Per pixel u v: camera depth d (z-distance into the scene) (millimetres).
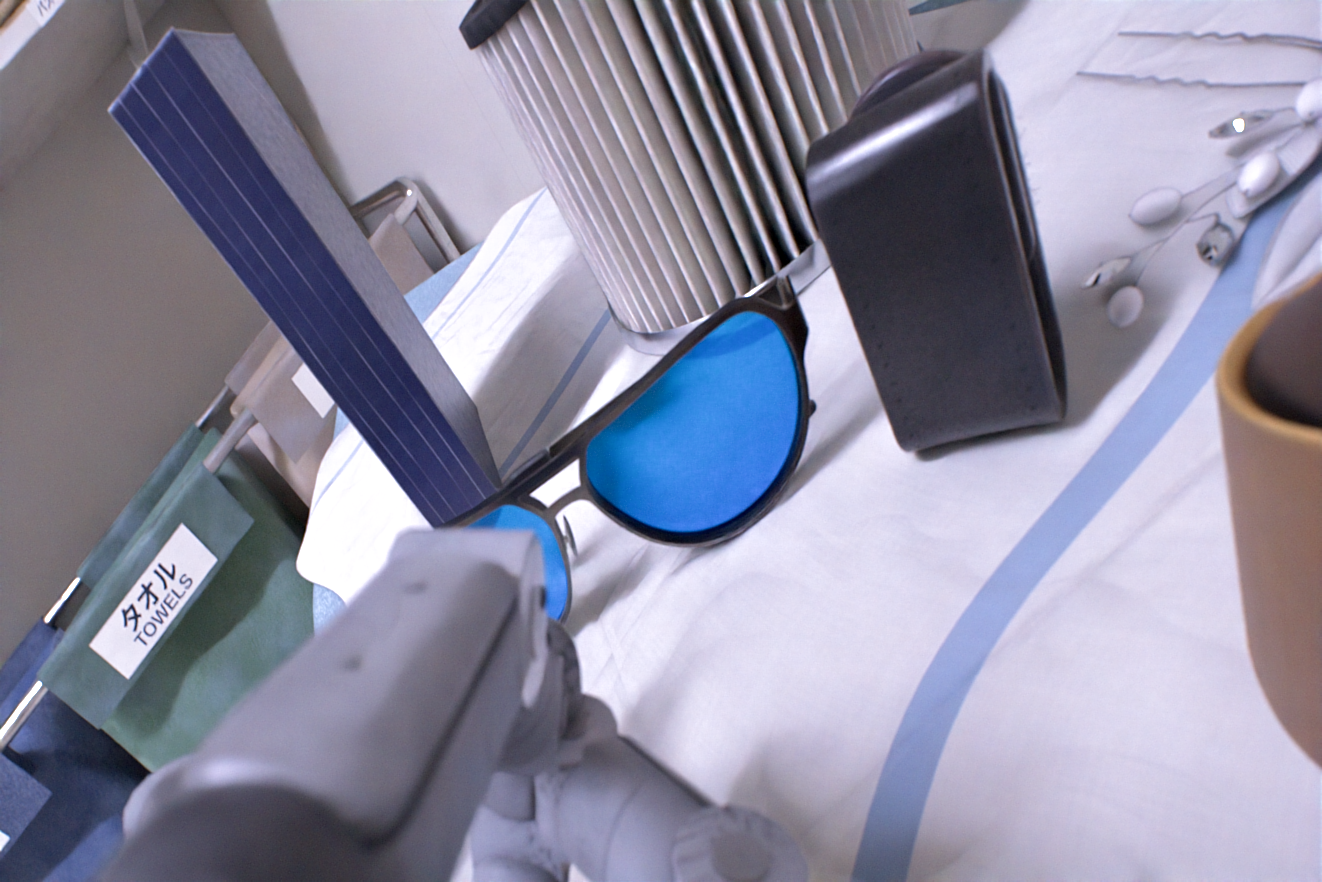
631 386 200
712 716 174
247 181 233
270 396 964
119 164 1215
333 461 532
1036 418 150
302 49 1070
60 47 946
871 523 173
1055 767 120
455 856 53
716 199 249
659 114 224
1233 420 84
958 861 122
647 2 213
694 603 200
